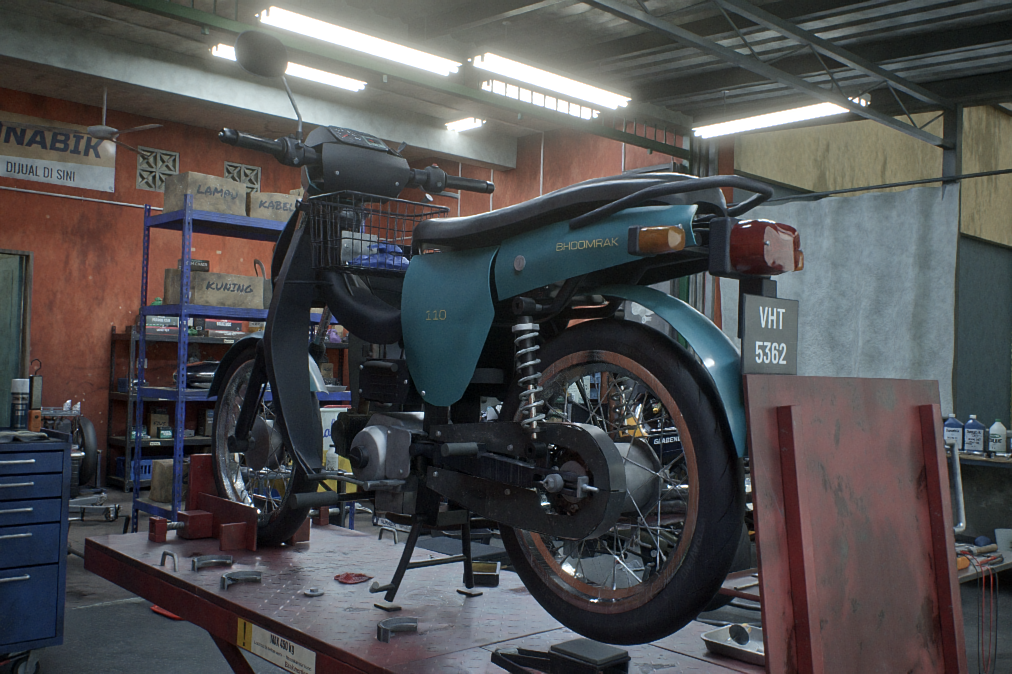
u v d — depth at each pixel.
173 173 9.073
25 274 8.247
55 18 6.349
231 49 6.724
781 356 1.479
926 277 6.269
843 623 1.258
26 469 3.433
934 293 6.237
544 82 5.749
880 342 6.515
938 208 6.262
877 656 1.307
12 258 8.366
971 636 4.520
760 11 4.705
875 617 1.316
